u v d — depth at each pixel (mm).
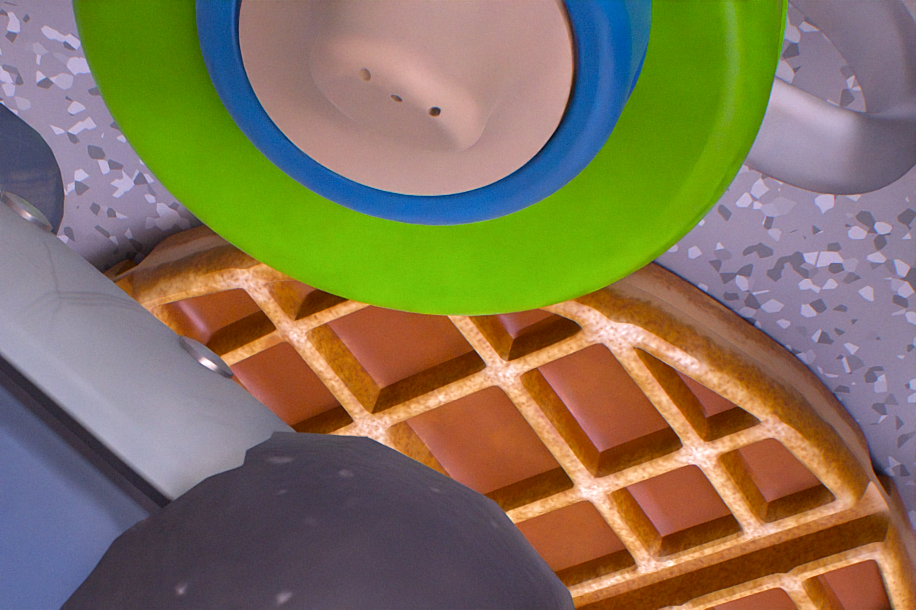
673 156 177
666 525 299
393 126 146
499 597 52
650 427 285
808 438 273
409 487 54
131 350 56
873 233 263
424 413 297
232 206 197
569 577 310
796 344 281
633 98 174
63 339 56
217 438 54
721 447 277
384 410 292
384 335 288
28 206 62
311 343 286
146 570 52
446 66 141
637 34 162
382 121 147
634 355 270
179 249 292
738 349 273
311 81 166
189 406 55
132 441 54
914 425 285
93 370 55
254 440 56
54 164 110
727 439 276
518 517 299
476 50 145
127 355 55
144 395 55
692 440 278
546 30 156
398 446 297
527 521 307
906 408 283
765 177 262
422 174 172
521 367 278
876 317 273
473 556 53
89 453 54
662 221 183
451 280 196
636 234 185
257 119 175
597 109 164
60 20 277
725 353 271
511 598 52
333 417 300
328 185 178
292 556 51
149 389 55
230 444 54
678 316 271
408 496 53
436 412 296
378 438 296
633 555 299
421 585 51
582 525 304
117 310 58
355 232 195
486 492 304
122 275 298
